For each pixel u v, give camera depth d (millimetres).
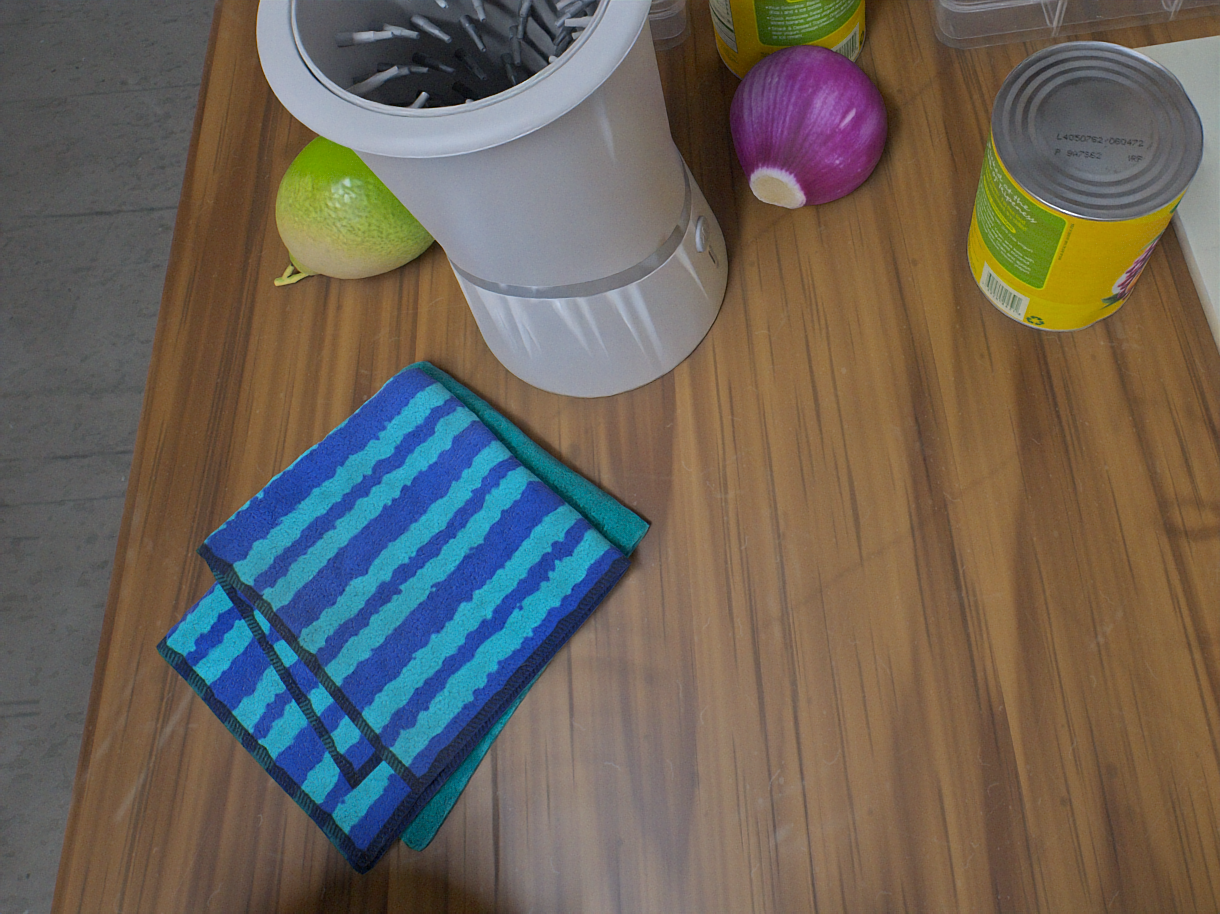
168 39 1623
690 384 442
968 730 377
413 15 350
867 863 358
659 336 421
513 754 377
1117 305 446
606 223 347
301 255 434
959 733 376
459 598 386
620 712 382
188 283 471
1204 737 374
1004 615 395
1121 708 379
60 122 1552
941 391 438
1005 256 416
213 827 368
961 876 355
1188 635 390
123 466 1298
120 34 1630
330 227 421
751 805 367
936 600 398
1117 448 425
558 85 278
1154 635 390
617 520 408
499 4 368
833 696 383
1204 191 467
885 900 353
